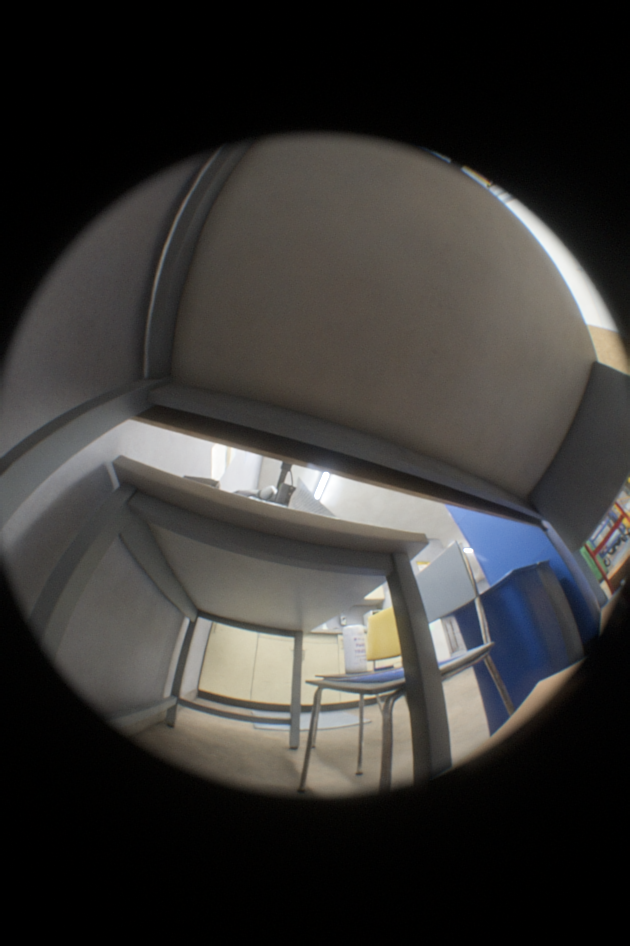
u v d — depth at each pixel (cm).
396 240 17.2
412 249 17.8
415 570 328.3
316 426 31.6
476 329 24.3
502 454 39.4
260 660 117.8
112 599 24.2
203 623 106.6
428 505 355.4
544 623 17.4
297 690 56.0
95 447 21.3
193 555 40.3
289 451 34.8
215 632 125.6
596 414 18.5
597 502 17.4
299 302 24.9
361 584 45.9
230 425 36.0
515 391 29.7
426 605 53.2
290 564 31.7
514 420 33.7
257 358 30.0
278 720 39.9
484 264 15.7
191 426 31.3
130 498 26.3
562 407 28.7
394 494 337.2
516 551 65.5
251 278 22.0
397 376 31.3
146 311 21.9
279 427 28.6
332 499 342.9
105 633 17.8
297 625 76.3
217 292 22.8
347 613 232.6
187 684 59.9
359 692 18.3
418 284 21.6
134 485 28.1
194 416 34.6
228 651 115.2
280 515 31.5
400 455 33.5
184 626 70.4
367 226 16.1
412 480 41.3
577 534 23.1
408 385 32.1
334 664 129.4
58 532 12.4
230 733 31.3
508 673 15.9
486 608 36.0
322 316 26.2
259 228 16.4
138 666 25.0
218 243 17.1
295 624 75.0
